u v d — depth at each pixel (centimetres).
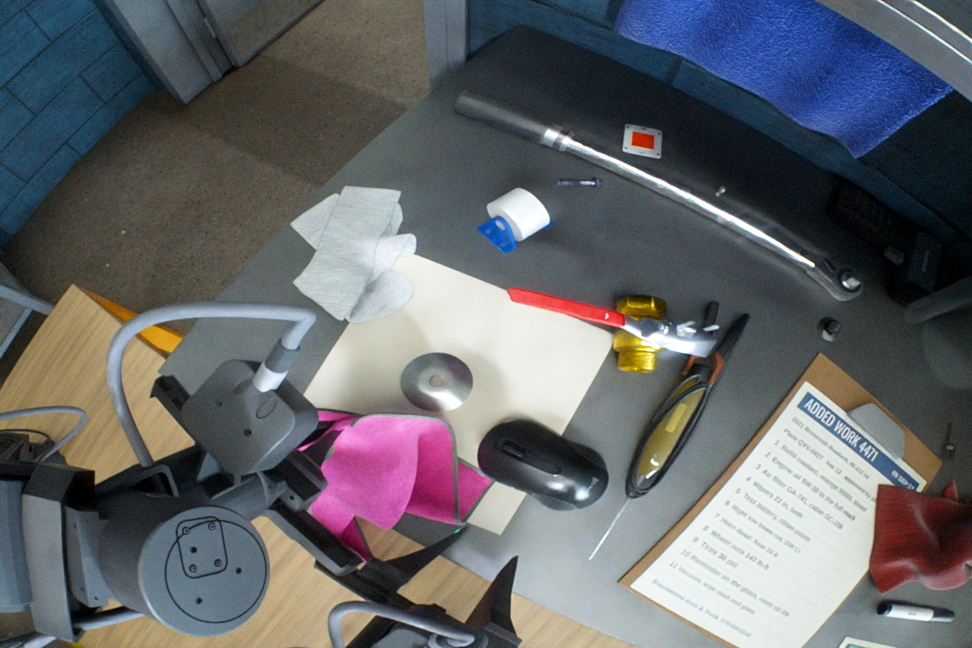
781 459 48.4
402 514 46.8
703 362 50.9
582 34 58.5
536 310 51.6
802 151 57.2
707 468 48.5
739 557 45.9
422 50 165.3
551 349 50.7
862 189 56.2
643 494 46.4
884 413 48.8
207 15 131.9
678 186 52.9
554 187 55.0
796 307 52.7
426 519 46.8
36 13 91.8
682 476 48.2
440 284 51.9
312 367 49.8
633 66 59.9
